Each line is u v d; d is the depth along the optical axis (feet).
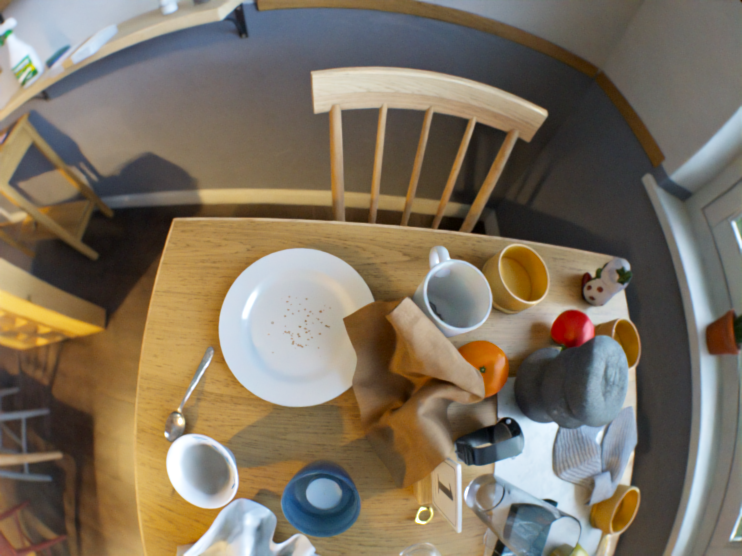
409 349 0.809
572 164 2.194
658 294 1.275
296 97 2.364
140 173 3.235
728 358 0.741
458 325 1.006
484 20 1.426
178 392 0.967
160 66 1.772
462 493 0.902
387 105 1.375
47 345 3.014
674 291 1.127
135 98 2.044
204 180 3.546
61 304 2.389
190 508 0.805
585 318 0.950
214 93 2.217
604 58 1.347
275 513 0.842
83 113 1.973
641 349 1.390
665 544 0.494
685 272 0.986
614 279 1.001
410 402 0.867
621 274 0.969
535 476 0.916
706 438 0.628
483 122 1.411
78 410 2.780
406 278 1.187
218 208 4.009
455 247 1.253
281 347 1.040
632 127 1.319
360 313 1.056
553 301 1.199
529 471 0.925
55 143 2.217
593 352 0.700
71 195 3.415
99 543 2.001
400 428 0.921
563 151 2.302
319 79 1.142
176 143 2.807
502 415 1.009
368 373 0.988
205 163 3.213
